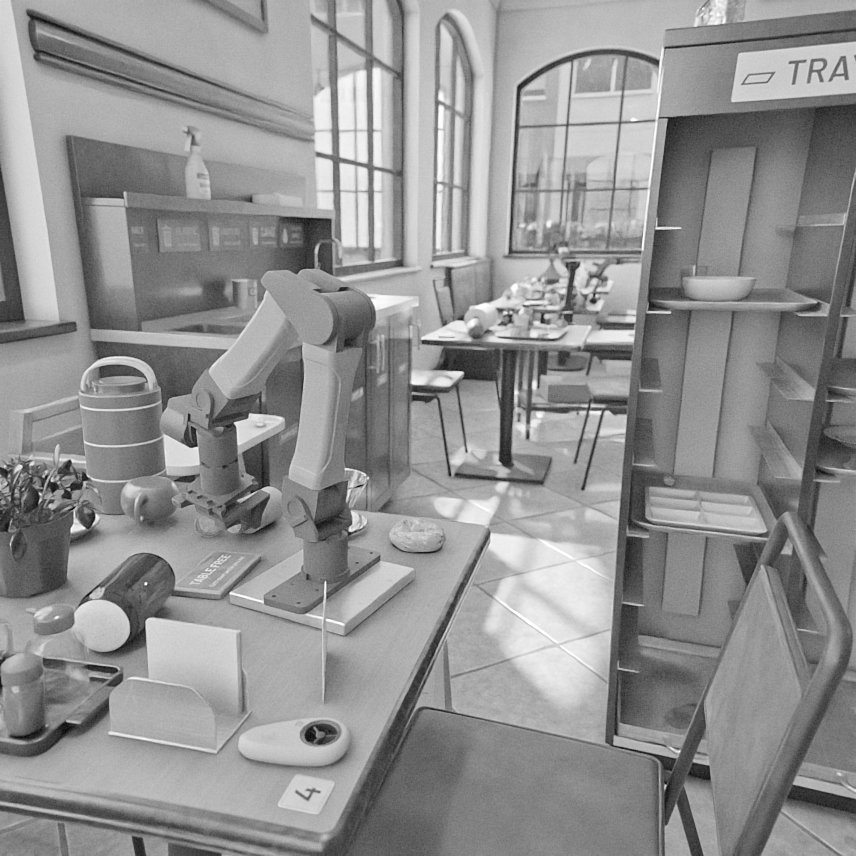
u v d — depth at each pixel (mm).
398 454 3498
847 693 2028
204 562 1176
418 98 5236
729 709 956
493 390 6063
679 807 1217
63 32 2096
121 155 2304
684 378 2009
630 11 7199
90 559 1216
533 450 4429
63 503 1051
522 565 2918
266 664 929
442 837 1014
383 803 1075
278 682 893
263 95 3164
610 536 3209
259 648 963
